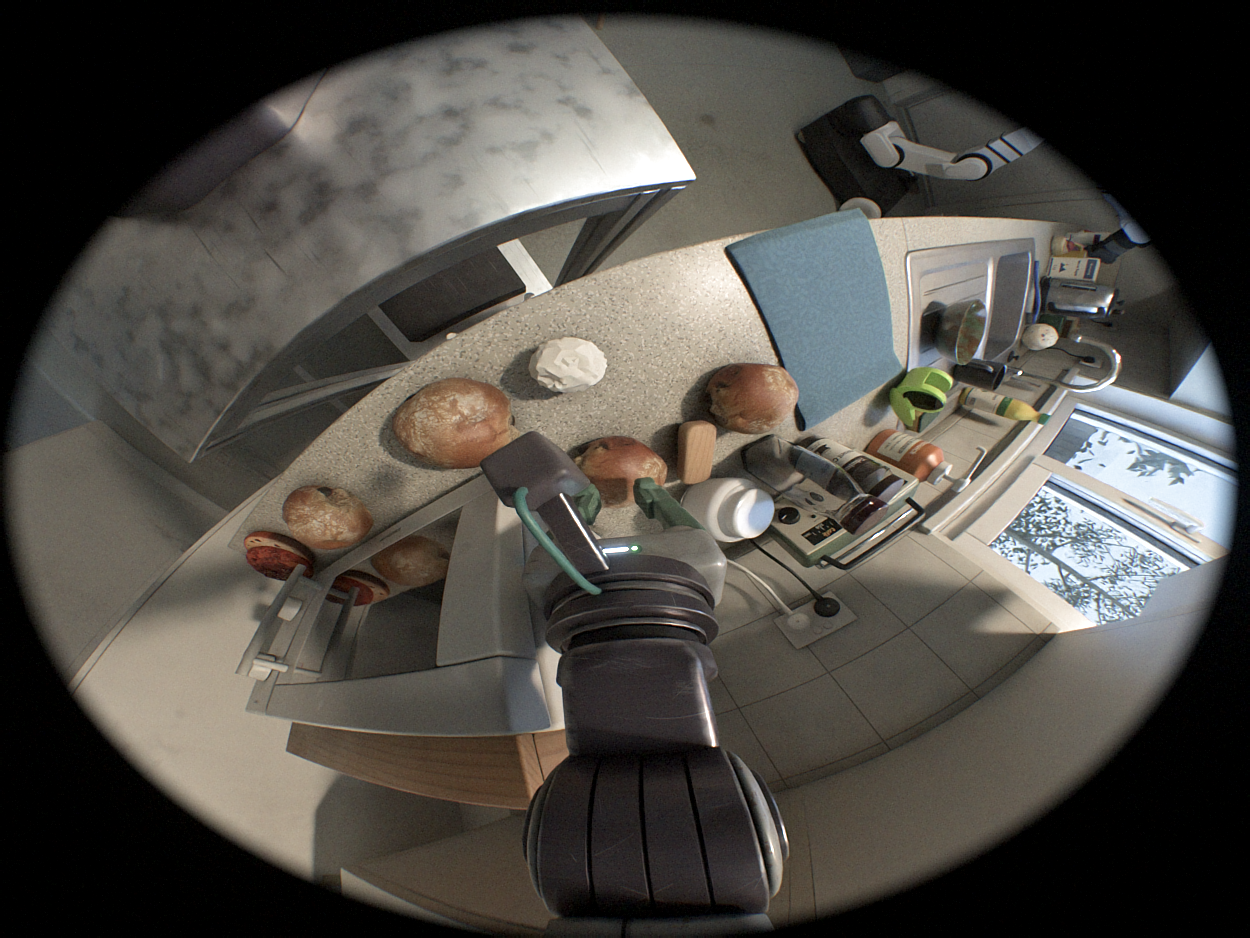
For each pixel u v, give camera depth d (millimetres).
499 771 61
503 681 78
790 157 432
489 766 64
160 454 518
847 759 148
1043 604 170
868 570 359
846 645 286
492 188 85
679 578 90
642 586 85
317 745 82
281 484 199
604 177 92
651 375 244
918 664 208
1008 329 358
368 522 243
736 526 280
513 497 69
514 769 61
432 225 94
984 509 359
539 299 174
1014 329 341
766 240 159
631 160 84
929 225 142
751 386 225
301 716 76
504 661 87
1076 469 244
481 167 72
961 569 268
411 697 79
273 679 117
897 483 244
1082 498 215
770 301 207
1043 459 305
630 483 250
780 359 262
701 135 367
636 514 373
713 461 342
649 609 76
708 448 281
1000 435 360
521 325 185
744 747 218
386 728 65
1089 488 199
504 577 133
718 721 268
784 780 154
